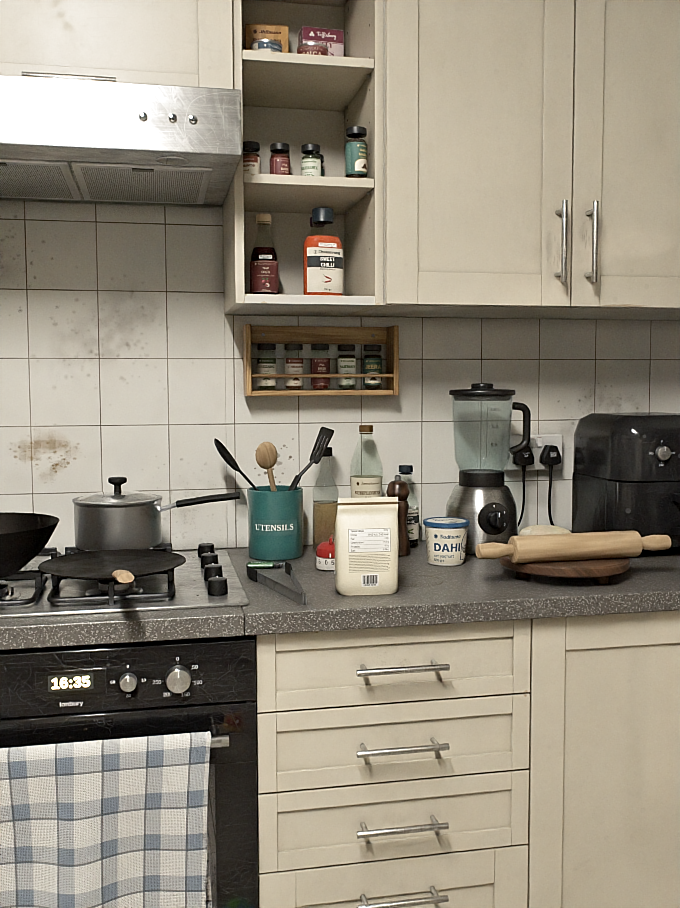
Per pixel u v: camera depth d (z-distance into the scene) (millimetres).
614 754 1687
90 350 2010
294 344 2047
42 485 2010
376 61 1796
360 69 1805
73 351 2003
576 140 1870
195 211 2034
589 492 2071
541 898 1671
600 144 1881
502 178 1850
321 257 1853
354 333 2117
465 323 2178
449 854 1628
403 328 2149
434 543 1887
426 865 1621
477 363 2192
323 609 1526
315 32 1993
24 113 1519
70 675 1450
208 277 2050
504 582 1729
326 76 1845
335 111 2081
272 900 1568
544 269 1876
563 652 1645
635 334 2269
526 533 1819
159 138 1565
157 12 1693
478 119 1831
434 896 1589
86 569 1609
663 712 1701
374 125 1807
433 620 1564
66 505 2023
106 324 2013
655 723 1699
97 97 1540
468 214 1841
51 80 1523
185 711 1492
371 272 1854
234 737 1511
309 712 1557
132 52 1690
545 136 1856
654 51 1897
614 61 1880
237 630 1497
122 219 2004
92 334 2008
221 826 1518
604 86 1880
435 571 1833
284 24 2045
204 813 1442
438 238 1832
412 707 1594
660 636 1682
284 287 2087
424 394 2171
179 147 1572
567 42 1851
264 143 2054
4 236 1957
